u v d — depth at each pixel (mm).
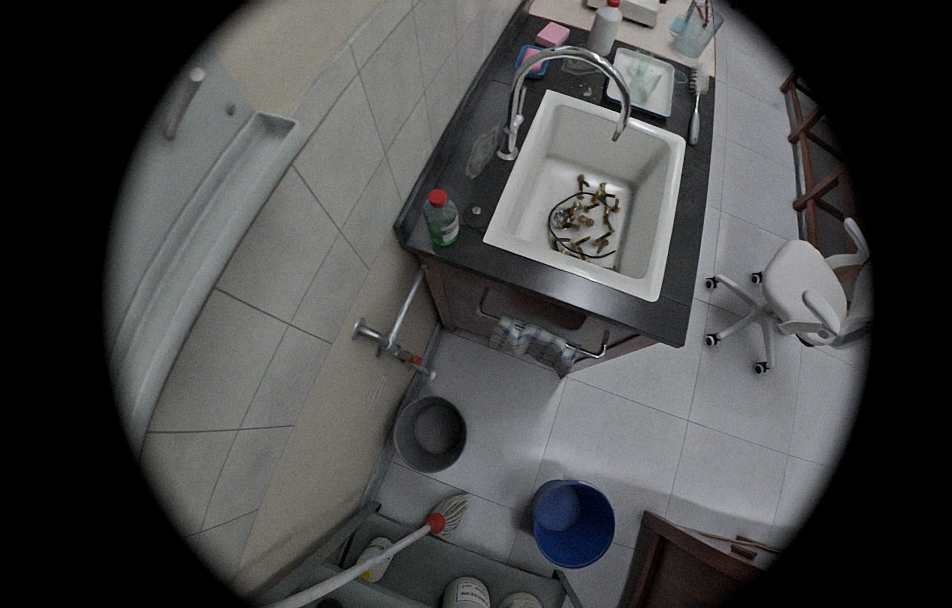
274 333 413
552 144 990
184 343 279
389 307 819
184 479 314
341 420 764
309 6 275
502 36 840
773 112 2106
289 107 313
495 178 781
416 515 1312
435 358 1505
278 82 286
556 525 1317
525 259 723
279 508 582
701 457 1415
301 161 352
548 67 904
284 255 383
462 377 1485
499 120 835
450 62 618
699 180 809
